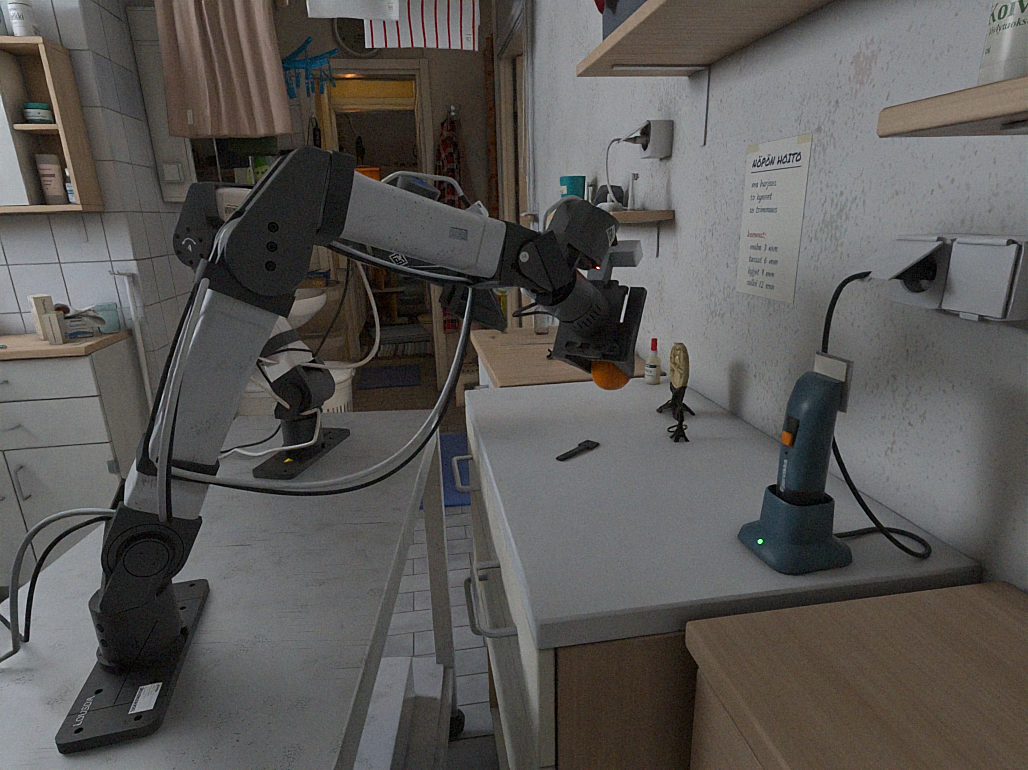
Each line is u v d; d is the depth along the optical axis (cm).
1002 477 52.7
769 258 84.4
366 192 51.6
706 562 56.8
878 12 62.4
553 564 57.3
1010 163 49.9
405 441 103.6
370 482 58.3
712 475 75.2
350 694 48.9
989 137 51.5
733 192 92.6
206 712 47.6
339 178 48.3
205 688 50.0
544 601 51.8
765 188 84.1
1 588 199.9
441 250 56.6
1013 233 50.1
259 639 55.7
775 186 81.8
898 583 54.0
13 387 176.4
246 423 115.6
